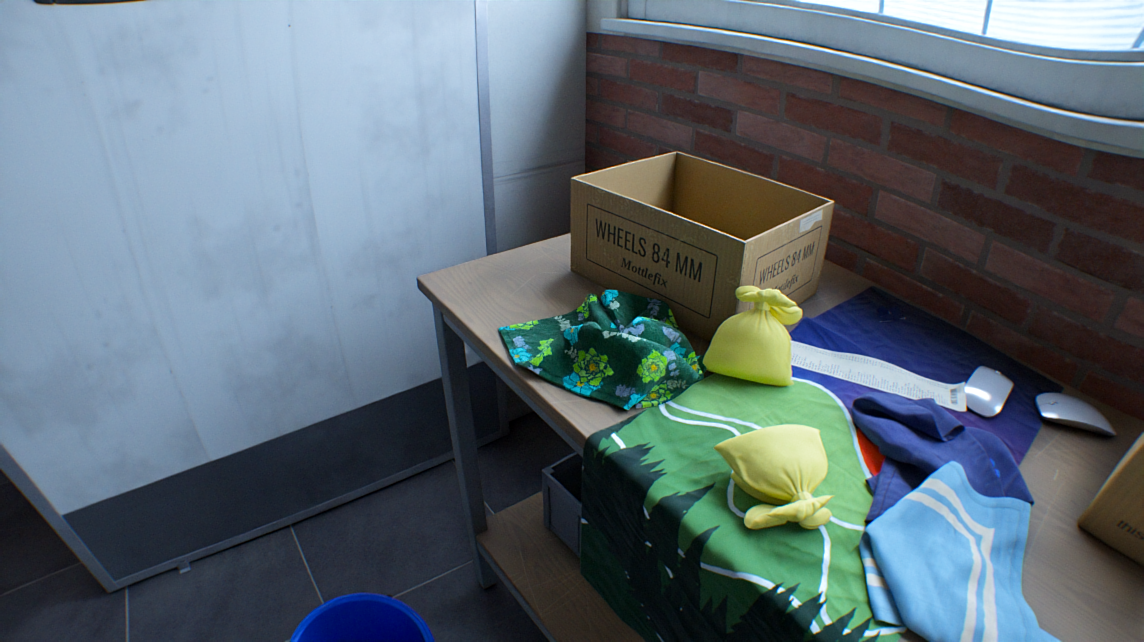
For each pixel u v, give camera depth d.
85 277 0.888
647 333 0.679
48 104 0.749
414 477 1.609
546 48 1.358
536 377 0.691
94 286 0.906
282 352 1.223
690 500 0.523
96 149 0.820
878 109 0.862
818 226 0.786
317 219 1.154
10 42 0.697
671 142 1.293
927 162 0.817
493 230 1.425
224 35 0.881
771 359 0.651
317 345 1.270
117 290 0.939
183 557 1.240
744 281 0.692
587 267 0.892
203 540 1.261
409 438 1.538
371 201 1.210
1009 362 0.701
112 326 0.956
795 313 0.671
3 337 0.832
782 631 0.417
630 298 0.772
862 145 0.912
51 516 0.994
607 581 0.655
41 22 0.706
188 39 0.843
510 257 0.968
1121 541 0.418
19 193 0.771
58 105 0.757
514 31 1.289
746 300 0.683
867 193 0.932
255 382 1.209
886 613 0.395
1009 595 0.388
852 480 0.537
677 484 0.542
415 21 1.090
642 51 1.270
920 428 0.565
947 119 0.763
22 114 0.735
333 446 1.402
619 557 0.610
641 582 0.587
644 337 0.677
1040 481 0.505
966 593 0.385
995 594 0.385
